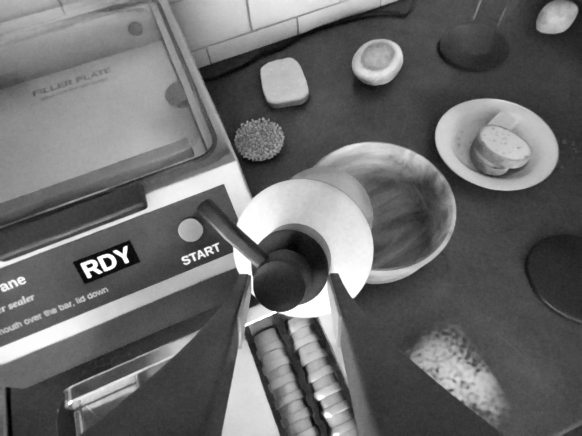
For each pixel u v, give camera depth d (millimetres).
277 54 641
